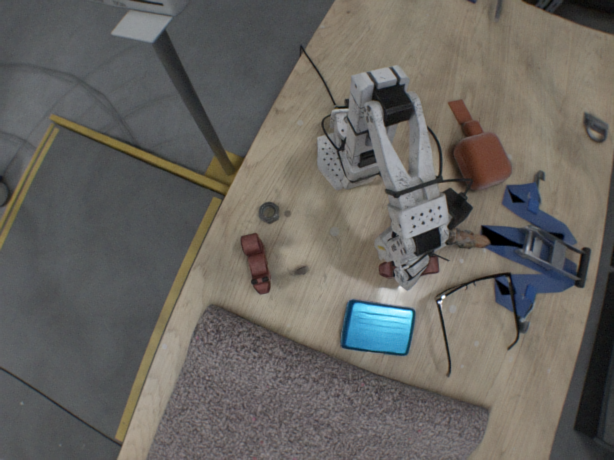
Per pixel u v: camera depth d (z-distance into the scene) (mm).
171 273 1330
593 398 1201
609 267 1388
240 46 1602
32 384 1209
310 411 443
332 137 533
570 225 526
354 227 521
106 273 1324
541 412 457
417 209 306
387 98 285
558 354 478
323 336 489
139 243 1352
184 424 439
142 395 464
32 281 1307
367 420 430
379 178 537
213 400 449
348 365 461
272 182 534
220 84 1553
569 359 475
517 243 515
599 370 1226
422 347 485
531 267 507
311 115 558
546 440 447
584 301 496
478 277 506
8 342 1245
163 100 1537
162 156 1477
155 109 1527
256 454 432
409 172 323
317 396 435
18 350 1239
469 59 592
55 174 1414
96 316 1286
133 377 1239
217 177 1445
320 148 529
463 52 596
